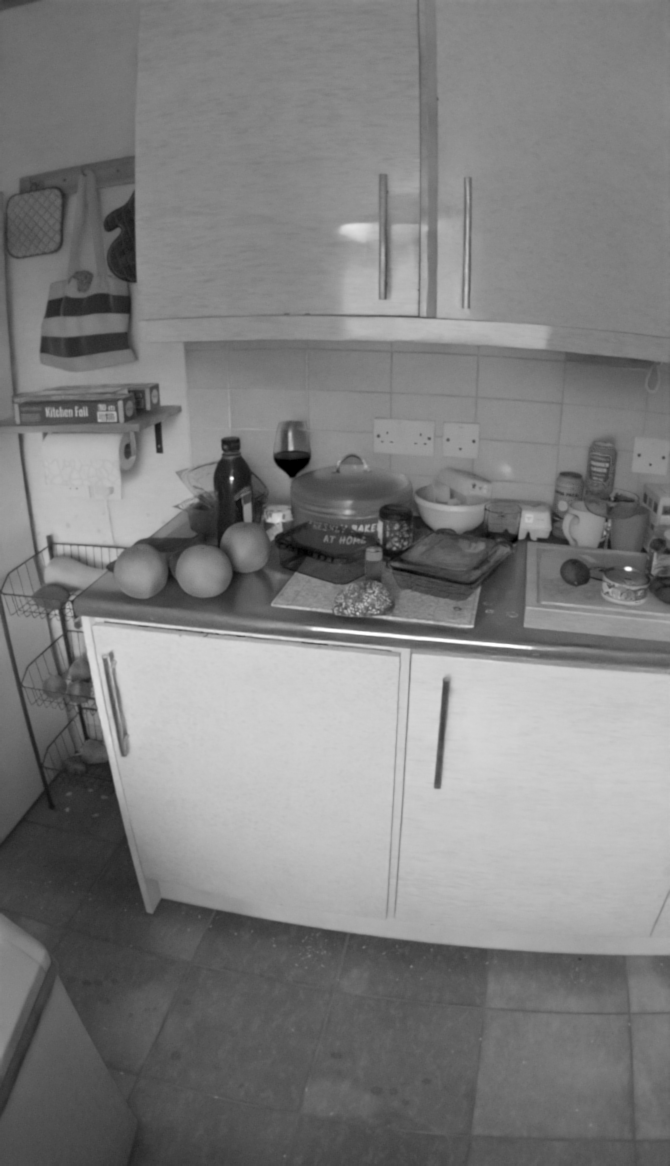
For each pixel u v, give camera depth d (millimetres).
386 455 1727
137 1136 1116
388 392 1664
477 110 1055
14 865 1824
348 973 1557
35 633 2021
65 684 1946
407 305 1271
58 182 1561
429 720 1296
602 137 1043
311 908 1576
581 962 1550
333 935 1669
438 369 1617
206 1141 1123
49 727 2121
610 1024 1367
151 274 1330
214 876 1593
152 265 1322
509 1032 1379
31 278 1702
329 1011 1454
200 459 1823
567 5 935
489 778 1325
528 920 1470
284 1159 1095
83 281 1634
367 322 1302
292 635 1255
